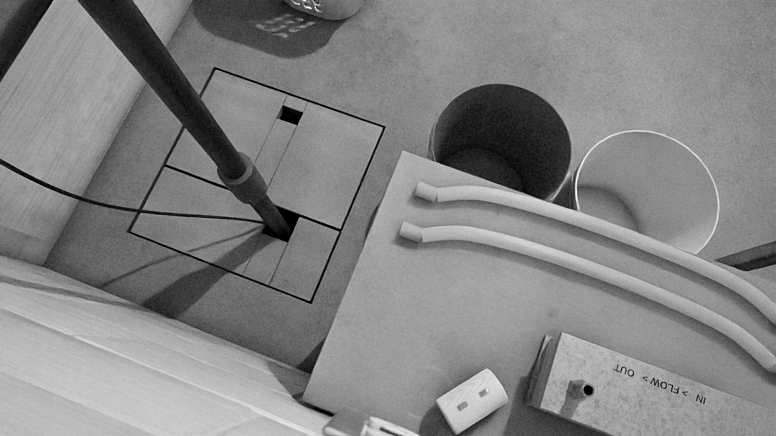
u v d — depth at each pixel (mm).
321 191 1371
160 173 1392
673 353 684
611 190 1356
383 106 1434
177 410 390
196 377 568
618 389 605
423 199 737
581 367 611
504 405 665
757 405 602
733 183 1383
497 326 691
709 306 700
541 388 636
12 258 1183
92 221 1341
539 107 1140
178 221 1347
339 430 232
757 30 1507
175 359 640
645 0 1531
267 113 1429
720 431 594
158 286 1299
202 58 1468
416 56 1475
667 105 1442
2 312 507
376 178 1379
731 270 714
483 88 1131
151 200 1361
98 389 363
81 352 463
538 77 1461
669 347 686
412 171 748
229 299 1292
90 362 438
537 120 1176
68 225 1338
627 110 1437
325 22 1502
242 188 954
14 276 862
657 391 604
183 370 581
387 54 1476
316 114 1429
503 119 1246
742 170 1393
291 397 716
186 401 431
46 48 1091
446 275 709
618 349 685
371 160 1424
